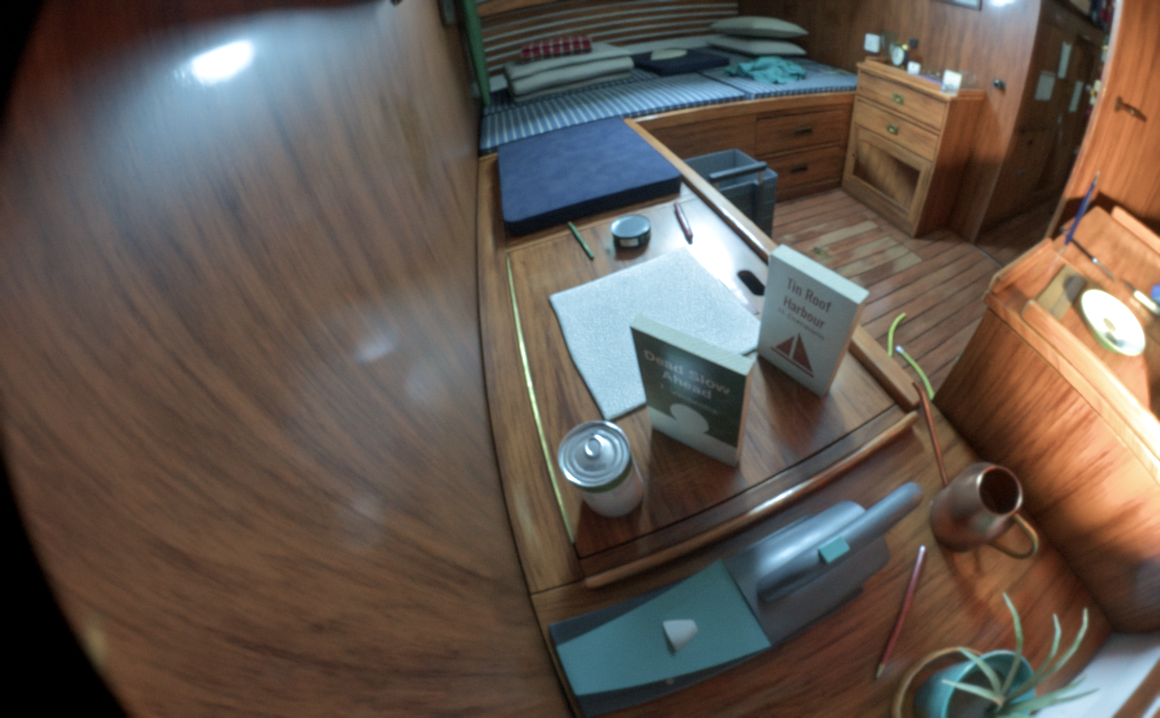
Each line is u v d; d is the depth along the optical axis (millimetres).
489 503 389
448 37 1022
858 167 1954
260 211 144
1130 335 298
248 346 118
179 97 67
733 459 460
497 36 1979
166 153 64
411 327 361
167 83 56
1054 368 321
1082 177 627
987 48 1255
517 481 459
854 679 262
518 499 440
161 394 54
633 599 345
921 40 1552
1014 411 381
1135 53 408
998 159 1434
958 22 1322
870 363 568
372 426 221
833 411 527
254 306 129
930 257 1661
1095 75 1580
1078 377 291
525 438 508
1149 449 204
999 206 1765
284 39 160
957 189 1705
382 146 377
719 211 905
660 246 833
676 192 1007
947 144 1459
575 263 802
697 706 256
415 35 587
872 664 271
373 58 359
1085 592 247
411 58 549
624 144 1146
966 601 300
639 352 412
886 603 323
